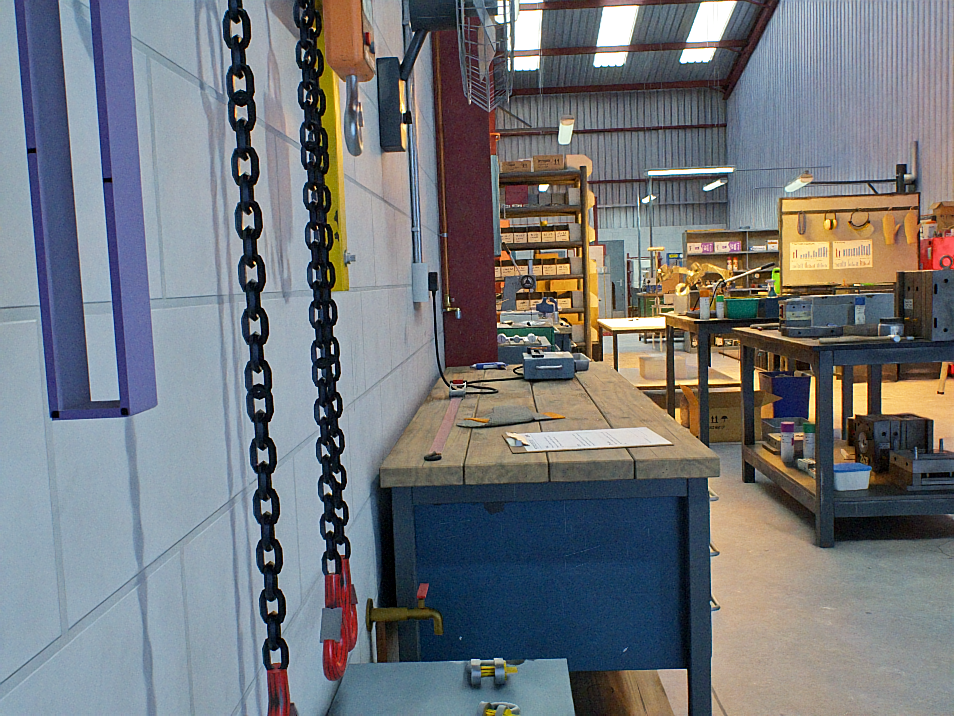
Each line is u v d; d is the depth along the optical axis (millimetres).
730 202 23358
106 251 637
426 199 3290
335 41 1032
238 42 608
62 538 561
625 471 1733
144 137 712
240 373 944
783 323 4719
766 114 19954
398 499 1772
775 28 19058
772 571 3667
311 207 833
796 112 17933
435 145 3831
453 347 3931
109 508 628
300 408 1208
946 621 3090
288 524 1122
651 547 1806
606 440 1921
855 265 9912
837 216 9872
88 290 608
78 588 579
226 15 611
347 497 1525
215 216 881
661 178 23434
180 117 794
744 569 3705
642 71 22388
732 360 12287
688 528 1761
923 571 3599
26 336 528
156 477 712
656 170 15724
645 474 1732
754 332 4786
